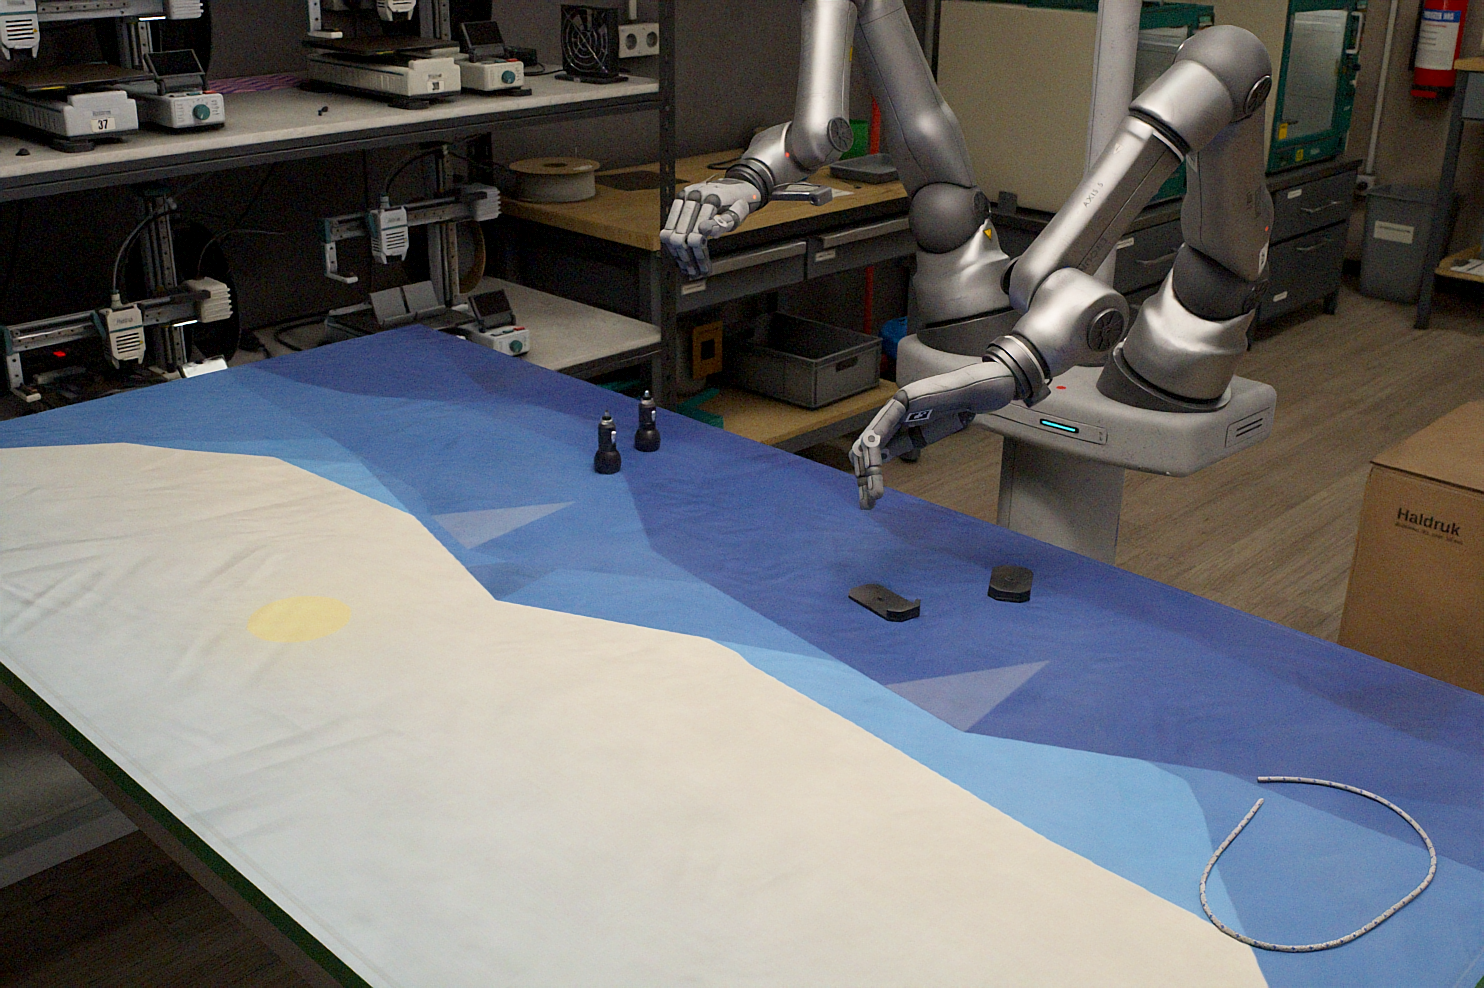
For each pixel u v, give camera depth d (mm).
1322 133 4948
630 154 3712
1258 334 5095
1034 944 985
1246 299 1805
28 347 2271
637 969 959
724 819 1112
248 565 1503
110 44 2475
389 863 1058
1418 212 5347
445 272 2806
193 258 2583
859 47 2031
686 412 3583
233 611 1410
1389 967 964
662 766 1177
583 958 968
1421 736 1226
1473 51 5351
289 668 1312
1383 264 5498
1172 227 4311
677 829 1100
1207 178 1625
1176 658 1345
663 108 2771
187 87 2214
